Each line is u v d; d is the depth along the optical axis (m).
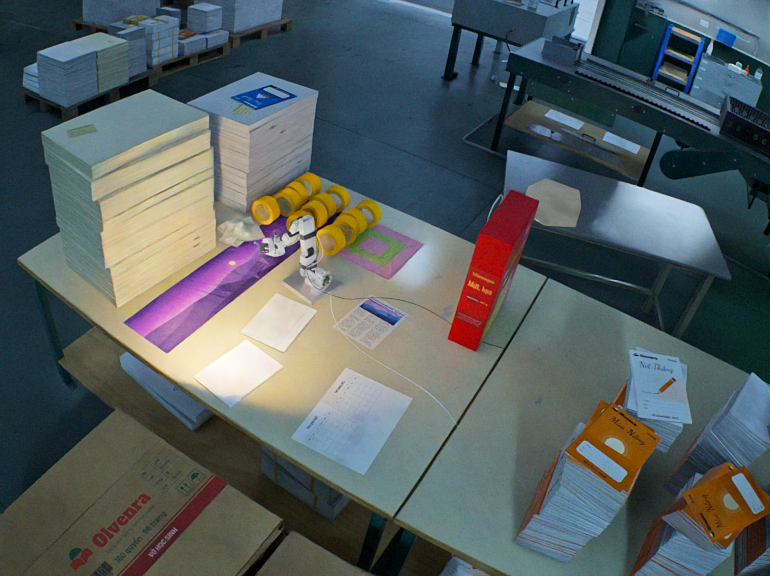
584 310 2.390
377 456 1.711
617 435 1.373
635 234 2.866
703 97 6.840
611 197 3.131
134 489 1.436
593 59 4.980
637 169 4.793
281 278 2.261
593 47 7.776
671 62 7.293
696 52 7.027
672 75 7.050
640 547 1.545
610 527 1.598
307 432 1.738
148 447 1.551
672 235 2.933
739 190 5.653
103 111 1.953
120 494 1.413
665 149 6.060
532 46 4.881
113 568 1.241
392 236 2.580
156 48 5.280
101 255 1.854
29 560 1.183
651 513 1.646
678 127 4.182
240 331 2.014
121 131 1.849
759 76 6.397
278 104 2.481
